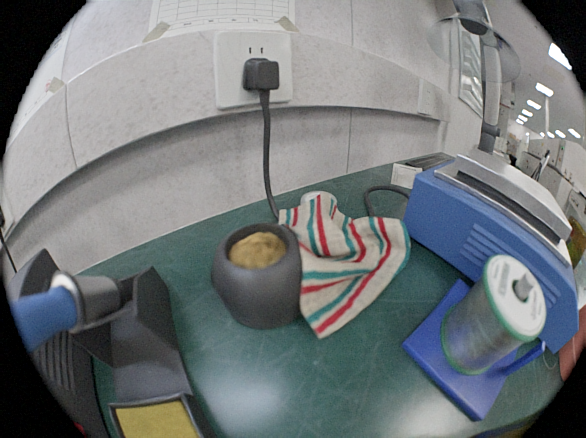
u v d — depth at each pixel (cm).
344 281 14.9
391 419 6.1
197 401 6.7
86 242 14.2
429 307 12.4
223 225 21.7
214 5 10.5
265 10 14.0
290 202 25.8
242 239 13.5
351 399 7.7
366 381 8.6
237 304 10.1
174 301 13.0
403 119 39.7
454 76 46.6
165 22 8.8
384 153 41.4
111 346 7.5
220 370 9.0
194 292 14.0
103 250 16.6
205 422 5.5
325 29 19.4
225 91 14.9
